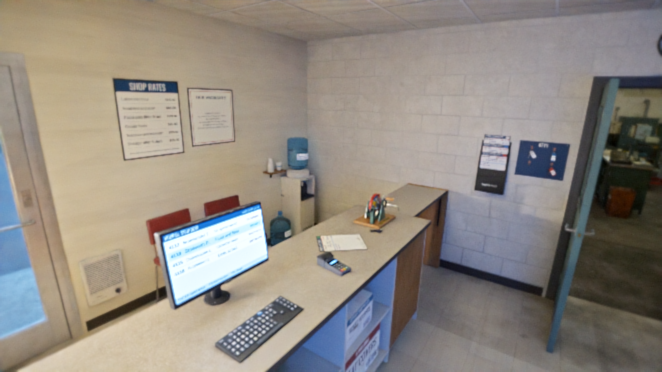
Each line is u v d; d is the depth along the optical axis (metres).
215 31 2.996
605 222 5.186
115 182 2.497
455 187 3.389
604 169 6.554
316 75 4.108
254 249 1.496
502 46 2.876
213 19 2.957
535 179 2.945
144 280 2.823
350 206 4.228
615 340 2.513
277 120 3.884
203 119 3.046
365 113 3.819
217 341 1.170
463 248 3.476
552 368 2.241
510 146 3.005
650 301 3.033
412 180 3.653
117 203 2.534
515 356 2.354
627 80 2.425
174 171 2.896
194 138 3.001
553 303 3.004
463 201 3.370
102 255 2.476
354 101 3.871
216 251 1.324
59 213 2.219
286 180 4.046
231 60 3.199
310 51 4.084
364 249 1.986
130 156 2.553
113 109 2.398
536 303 3.003
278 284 1.588
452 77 3.178
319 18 2.935
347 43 3.762
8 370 2.088
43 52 1.999
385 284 2.153
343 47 3.803
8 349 2.082
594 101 2.570
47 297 2.232
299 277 1.656
